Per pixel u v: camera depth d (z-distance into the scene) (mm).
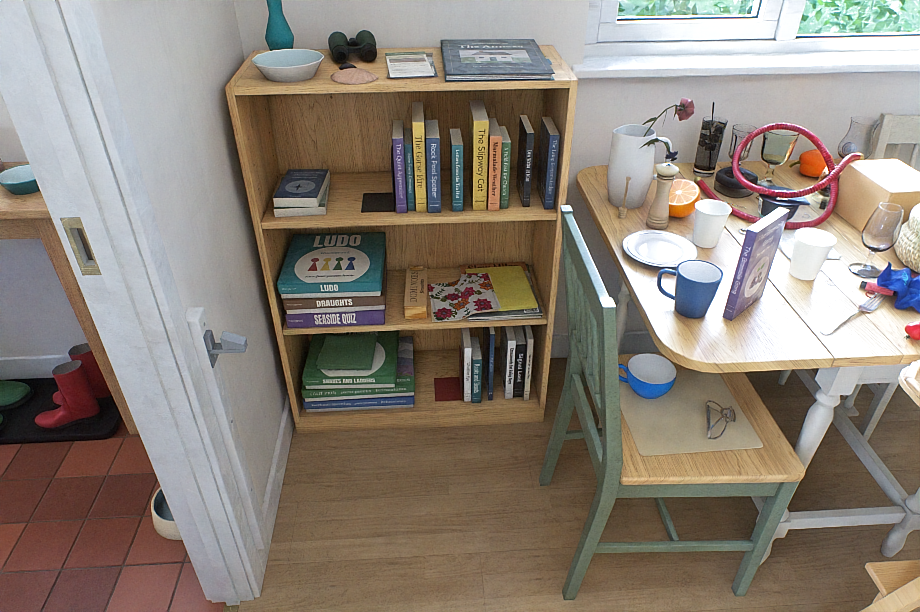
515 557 1689
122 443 2020
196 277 1283
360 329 1824
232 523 1430
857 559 1682
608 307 1084
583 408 1528
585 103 1830
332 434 2045
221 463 1345
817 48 1868
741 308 1287
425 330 2213
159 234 1074
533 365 2125
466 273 2009
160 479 1335
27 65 846
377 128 1800
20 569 1664
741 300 1265
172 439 1248
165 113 1158
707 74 1755
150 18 1109
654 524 1770
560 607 1578
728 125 1895
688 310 1272
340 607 1579
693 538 1734
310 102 1747
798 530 1754
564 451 1985
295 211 1635
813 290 1365
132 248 1022
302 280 1738
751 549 1498
